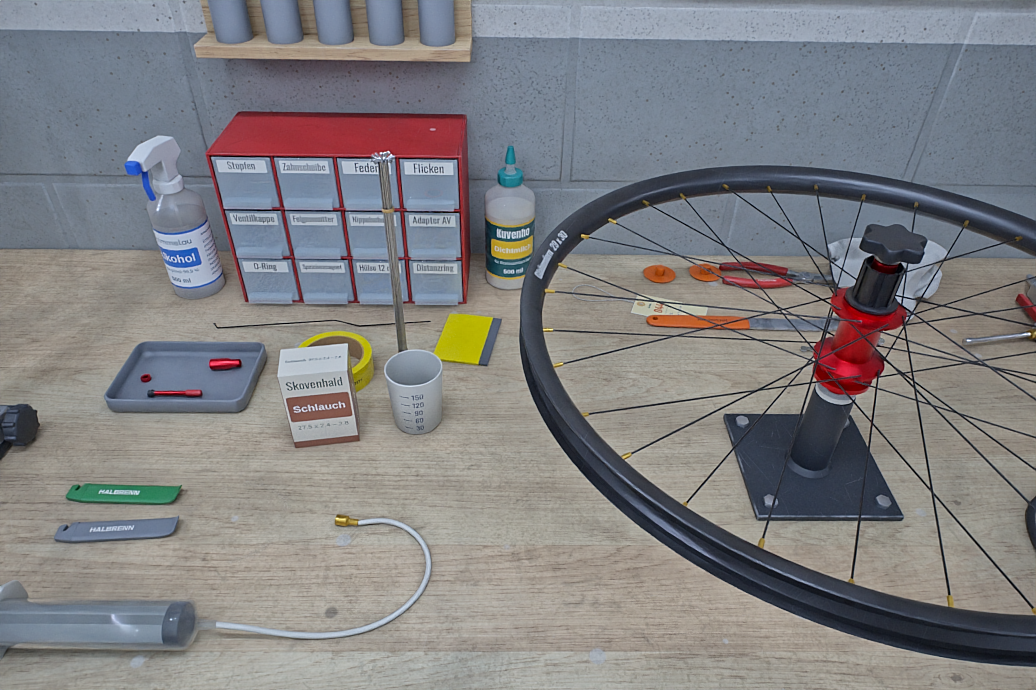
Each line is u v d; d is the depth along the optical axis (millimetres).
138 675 597
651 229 1107
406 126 950
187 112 986
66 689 587
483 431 824
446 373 901
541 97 978
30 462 776
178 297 1019
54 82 959
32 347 927
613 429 830
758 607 656
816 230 1111
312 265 975
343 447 801
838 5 911
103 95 970
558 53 942
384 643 623
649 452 803
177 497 742
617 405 861
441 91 971
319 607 648
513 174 962
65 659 607
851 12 915
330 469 775
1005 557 703
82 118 990
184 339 945
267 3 844
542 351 617
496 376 898
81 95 970
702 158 1035
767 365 924
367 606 650
